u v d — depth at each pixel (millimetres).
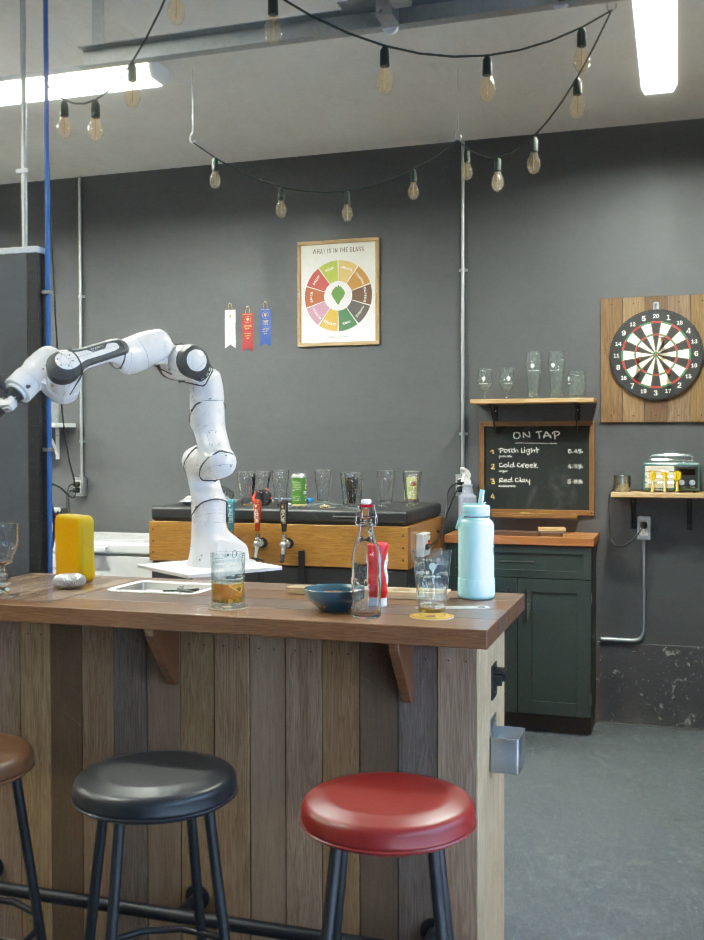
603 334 4780
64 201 5669
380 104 4443
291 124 4718
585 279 4814
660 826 3518
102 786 2014
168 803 1962
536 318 4888
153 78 3917
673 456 4637
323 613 2357
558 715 4607
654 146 4707
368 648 2384
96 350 2970
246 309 5347
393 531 4342
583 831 3474
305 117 4617
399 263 5089
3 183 5771
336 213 5185
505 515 4877
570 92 4296
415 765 2354
